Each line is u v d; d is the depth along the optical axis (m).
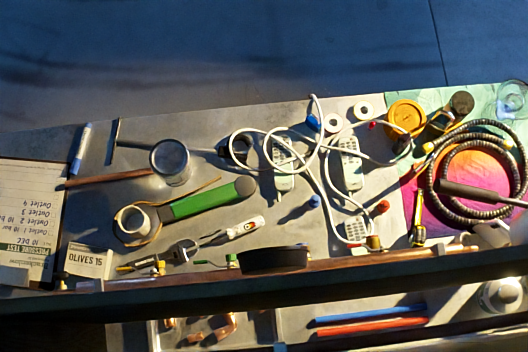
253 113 1.543
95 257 1.411
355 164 1.489
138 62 2.546
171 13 2.602
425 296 1.436
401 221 1.480
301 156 1.499
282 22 2.595
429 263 0.697
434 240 1.469
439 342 1.383
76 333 1.027
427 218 1.481
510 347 0.905
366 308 1.429
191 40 2.571
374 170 1.510
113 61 2.546
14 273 1.427
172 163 1.384
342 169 1.488
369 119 1.536
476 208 1.488
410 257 1.045
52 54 2.554
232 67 2.542
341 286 0.744
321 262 1.044
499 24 2.610
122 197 1.488
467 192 0.967
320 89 2.522
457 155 1.520
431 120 1.484
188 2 2.616
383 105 1.551
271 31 2.584
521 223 0.922
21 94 2.509
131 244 1.460
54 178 1.493
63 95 2.508
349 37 2.581
